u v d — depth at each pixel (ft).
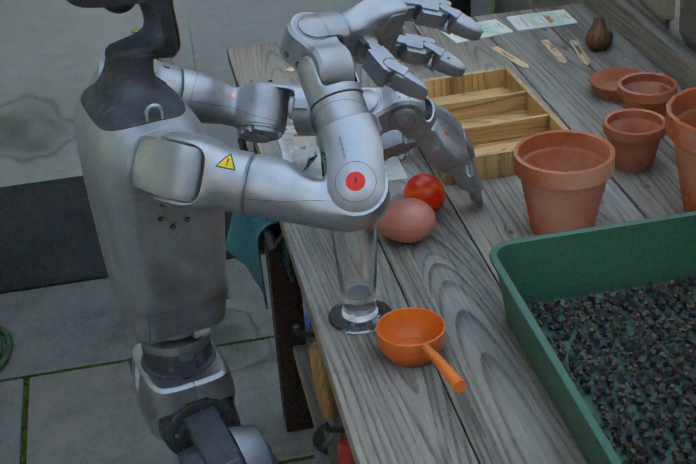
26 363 9.775
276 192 4.257
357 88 4.366
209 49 10.064
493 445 4.241
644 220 4.910
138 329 4.915
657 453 4.133
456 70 4.795
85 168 4.818
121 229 4.609
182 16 9.892
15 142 10.121
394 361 4.665
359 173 4.235
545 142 5.481
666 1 6.914
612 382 4.444
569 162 5.491
